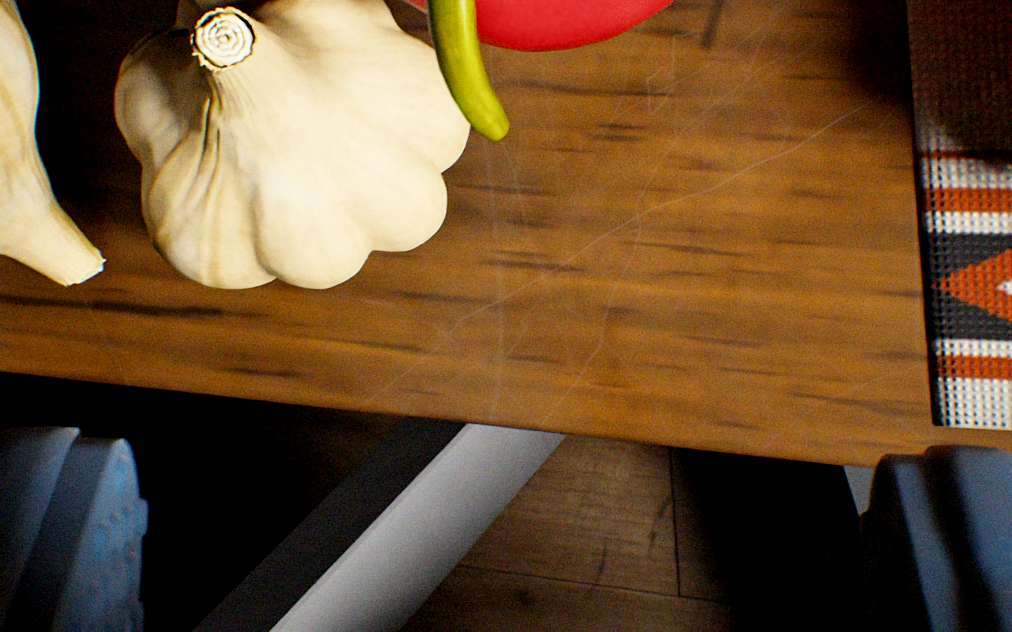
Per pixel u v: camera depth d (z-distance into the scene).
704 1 0.381
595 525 1.443
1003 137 0.369
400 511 0.798
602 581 1.458
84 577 0.154
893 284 0.388
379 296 0.430
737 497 1.394
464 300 0.423
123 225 0.447
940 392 0.391
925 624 0.147
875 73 0.374
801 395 0.403
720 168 0.392
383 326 0.432
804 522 1.382
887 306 0.390
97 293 0.456
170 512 1.578
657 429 0.417
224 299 0.444
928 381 0.392
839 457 0.405
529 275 0.415
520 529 1.467
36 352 0.469
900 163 0.379
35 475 0.160
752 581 1.414
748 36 0.381
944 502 0.160
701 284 0.402
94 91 0.437
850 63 0.375
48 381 1.574
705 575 1.425
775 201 0.390
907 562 0.155
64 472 0.161
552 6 0.325
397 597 0.788
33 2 0.435
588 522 1.444
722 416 0.411
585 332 0.415
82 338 0.462
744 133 0.388
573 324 0.416
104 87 0.436
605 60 0.393
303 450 1.511
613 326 0.413
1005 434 0.391
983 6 0.362
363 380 0.439
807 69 0.379
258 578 0.770
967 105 0.369
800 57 0.378
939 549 0.154
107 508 0.162
